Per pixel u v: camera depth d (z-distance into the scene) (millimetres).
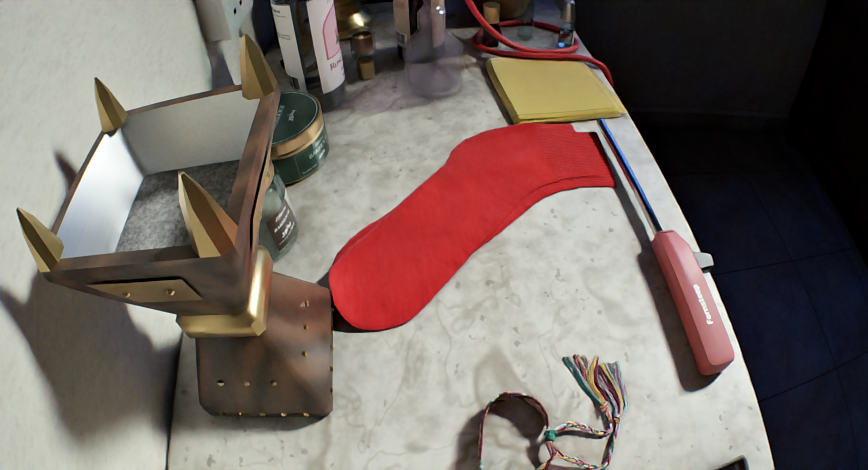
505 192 403
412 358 316
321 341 298
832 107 1341
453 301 343
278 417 287
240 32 497
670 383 296
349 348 320
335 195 411
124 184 201
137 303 190
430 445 277
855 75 1144
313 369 278
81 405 186
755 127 1736
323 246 376
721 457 256
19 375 137
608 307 337
